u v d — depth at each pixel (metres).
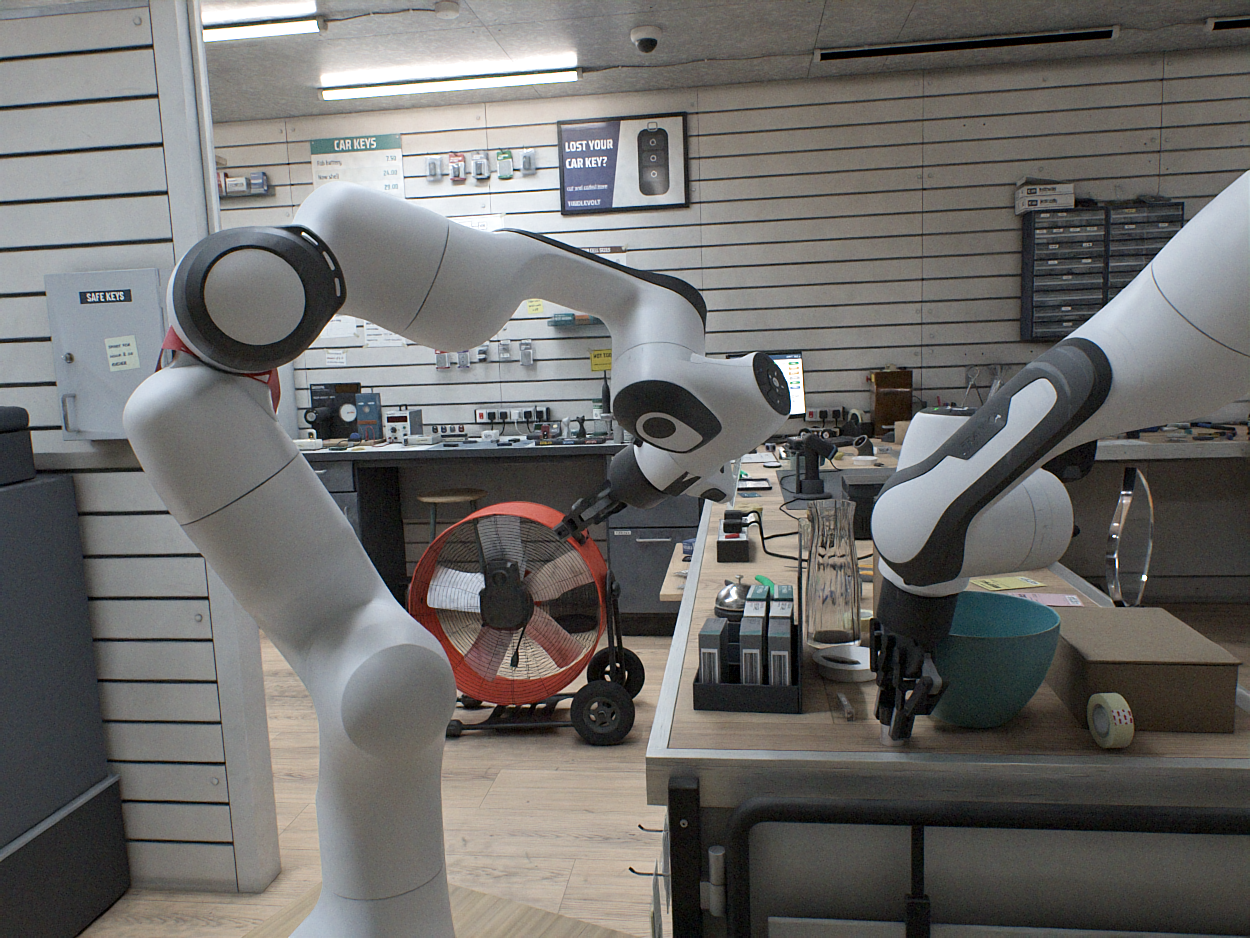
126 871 2.230
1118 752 0.953
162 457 0.702
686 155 4.299
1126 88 4.038
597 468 4.493
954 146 4.159
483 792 2.690
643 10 3.281
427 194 4.490
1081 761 0.936
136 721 2.207
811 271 4.312
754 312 4.370
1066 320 4.060
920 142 4.175
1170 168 4.060
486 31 3.432
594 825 2.478
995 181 4.157
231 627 2.130
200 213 2.021
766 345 4.384
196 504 0.712
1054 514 0.791
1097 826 0.893
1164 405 0.640
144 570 2.138
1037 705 1.083
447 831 2.476
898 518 0.774
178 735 2.186
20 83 2.014
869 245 4.263
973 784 0.945
